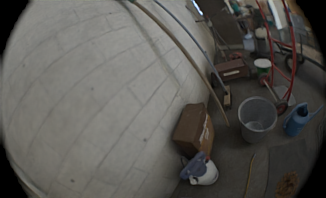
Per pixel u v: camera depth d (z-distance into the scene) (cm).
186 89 70.4
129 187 29.1
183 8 110.7
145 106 42.3
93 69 26.7
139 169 35.1
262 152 33.4
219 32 173.7
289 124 21.6
